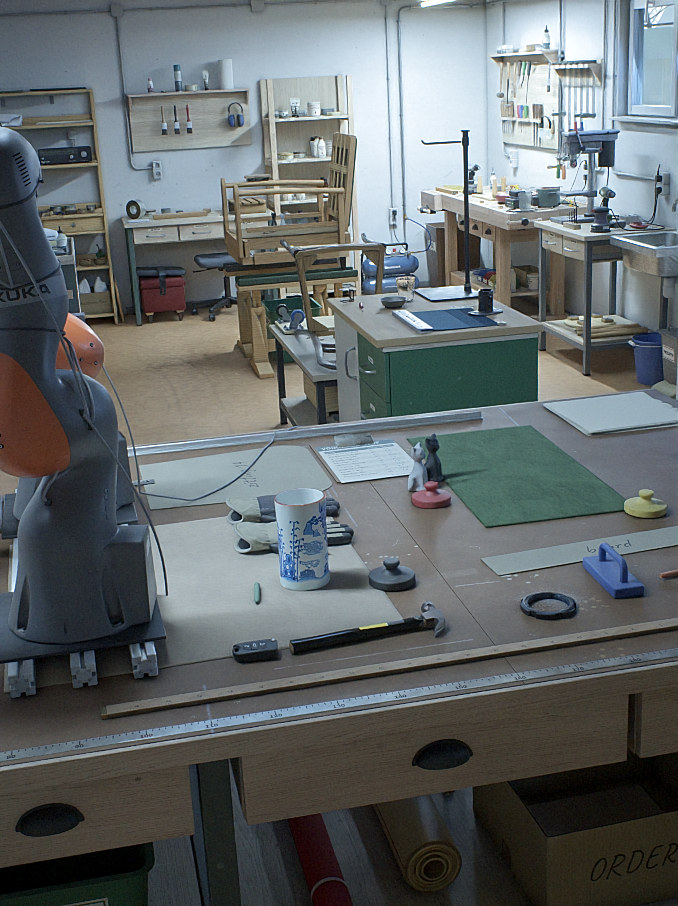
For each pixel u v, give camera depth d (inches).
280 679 76.55
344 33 379.14
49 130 368.78
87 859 94.62
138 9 363.32
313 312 309.99
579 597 86.69
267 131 381.39
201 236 366.23
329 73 381.75
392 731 73.43
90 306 373.21
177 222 362.29
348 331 195.26
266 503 104.30
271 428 256.60
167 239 364.30
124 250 384.20
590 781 106.29
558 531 98.96
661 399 135.06
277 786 74.97
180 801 73.80
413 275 394.44
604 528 99.09
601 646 79.33
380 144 391.83
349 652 80.29
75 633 79.43
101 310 374.32
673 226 280.42
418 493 107.15
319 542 89.44
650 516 100.46
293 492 91.39
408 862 92.71
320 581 90.25
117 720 73.27
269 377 299.00
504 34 372.70
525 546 96.26
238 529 97.94
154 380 302.55
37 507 80.18
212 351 331.06
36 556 79.32
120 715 73.66
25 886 93.99
